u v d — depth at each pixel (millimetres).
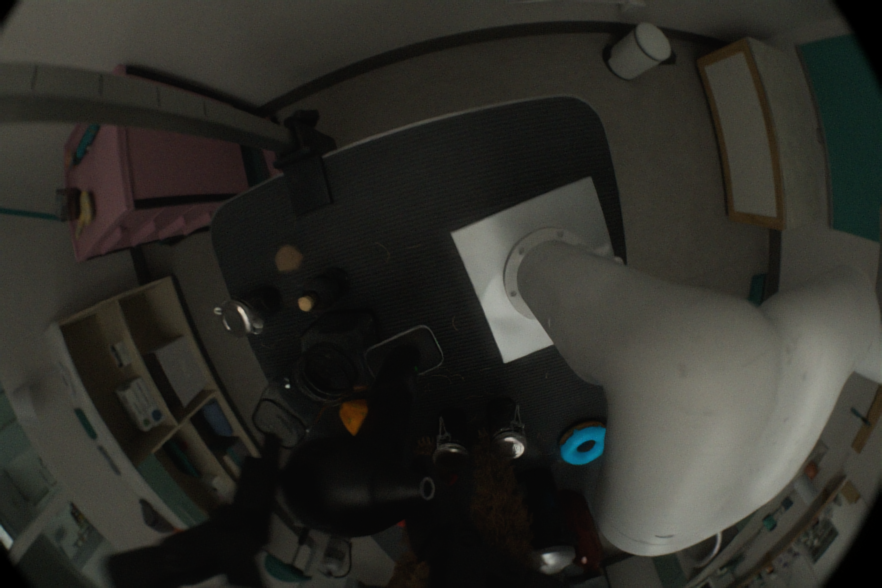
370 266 387
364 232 375
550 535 322
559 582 66
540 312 258
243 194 373
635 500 98
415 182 353
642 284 146
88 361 831
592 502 502
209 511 1248
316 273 396
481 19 780
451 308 394
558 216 340
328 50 781
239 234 390
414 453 449
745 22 390
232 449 1439
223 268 408
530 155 331
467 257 365
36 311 547
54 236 685
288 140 301
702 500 70
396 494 90
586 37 885
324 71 916
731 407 62
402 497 90
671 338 91
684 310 96
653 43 637
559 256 266
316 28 635
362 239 378
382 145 342
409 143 339
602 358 131
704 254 1094
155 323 1374
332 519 85
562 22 800
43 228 605
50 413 502
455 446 357
